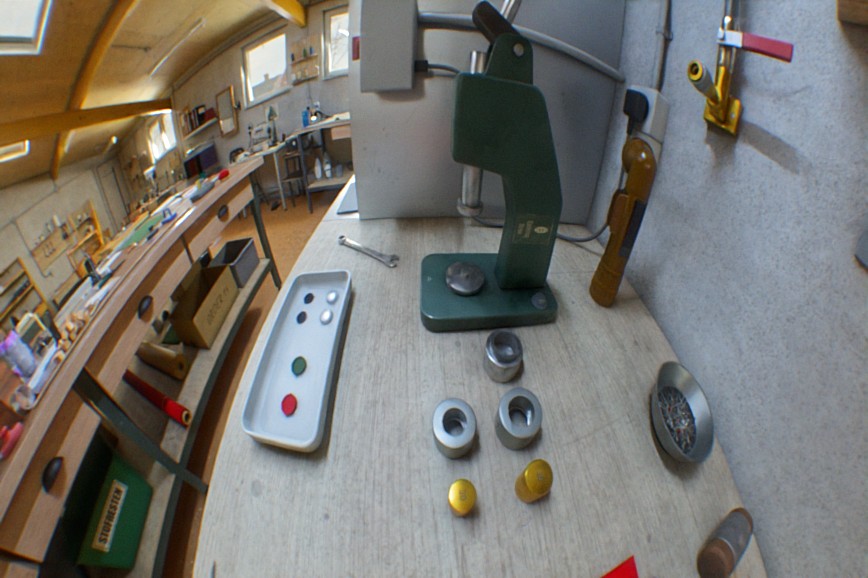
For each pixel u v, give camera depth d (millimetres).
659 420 156
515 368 215
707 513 87
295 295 261
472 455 172
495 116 183
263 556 72
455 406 178
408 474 156
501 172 212
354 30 248
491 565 111
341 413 180
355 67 282
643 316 302
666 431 142
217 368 722
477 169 215
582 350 254
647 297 320
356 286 298
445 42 287
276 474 123
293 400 171
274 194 2781
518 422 194
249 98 1920
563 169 428
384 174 390
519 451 175
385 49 228
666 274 275
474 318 257
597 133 389
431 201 433
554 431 187
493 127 188
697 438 139
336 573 89
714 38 95
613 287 290
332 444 159
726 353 151
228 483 95
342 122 1971
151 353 411
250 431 123
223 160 2157
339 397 191
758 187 93
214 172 1950
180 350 624
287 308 239
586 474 156
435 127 362
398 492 144
